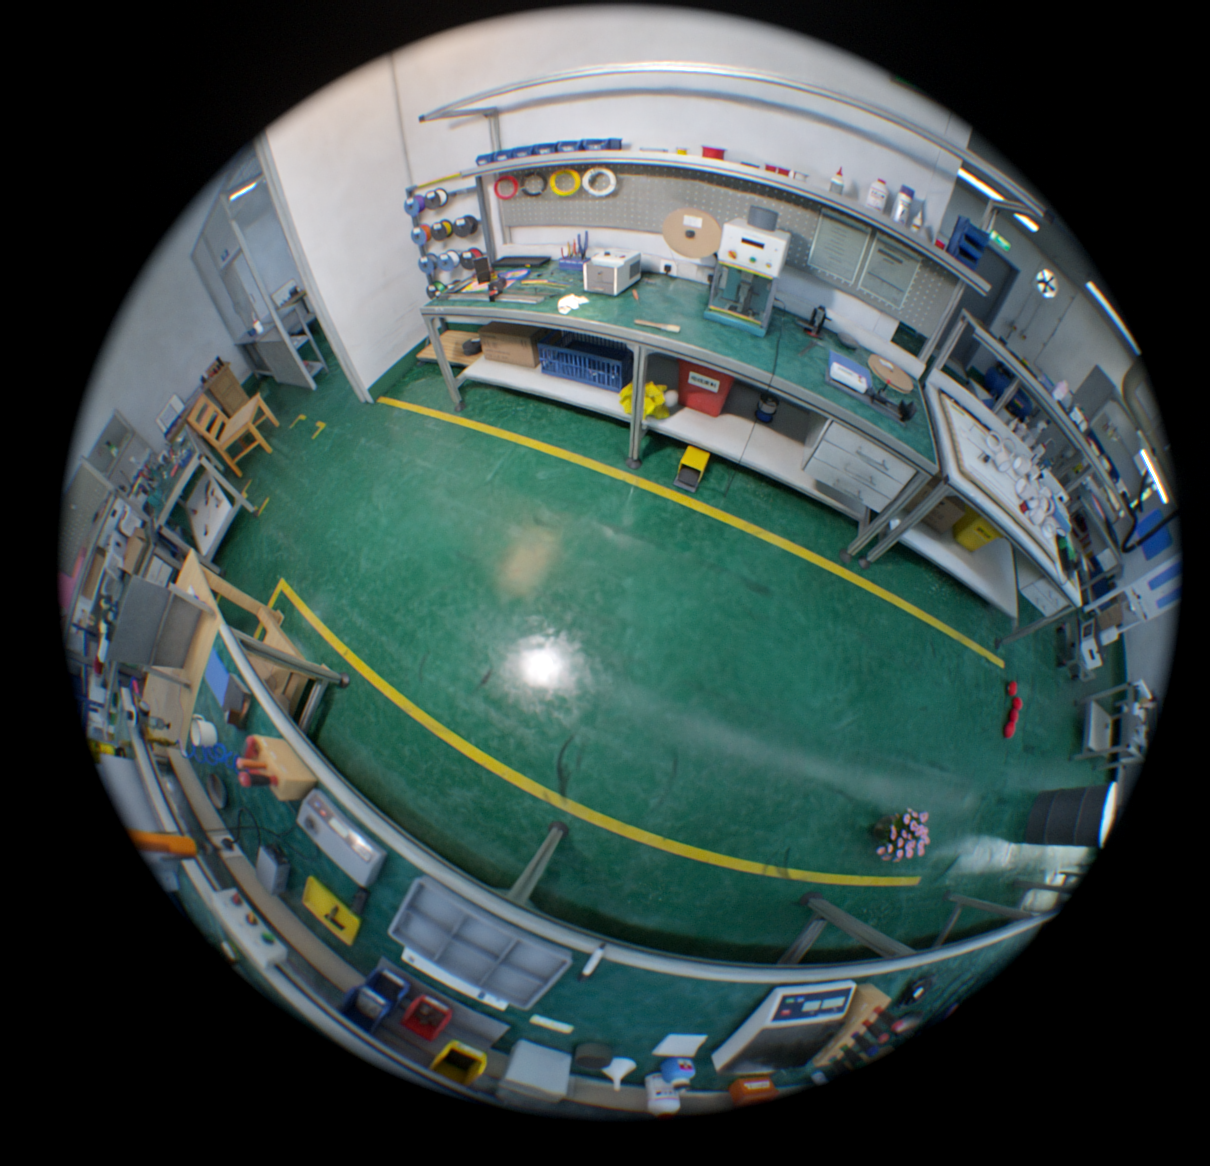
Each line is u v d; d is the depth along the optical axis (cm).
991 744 116.3
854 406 105.6
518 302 129.1
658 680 143.7
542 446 192.6
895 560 167.7
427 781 121.6
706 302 131.5
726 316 120.1
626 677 144.1
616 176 101.1
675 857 111.9
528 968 37.6
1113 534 97.8
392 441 197.9
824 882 99.6
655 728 135.6
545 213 130.3
